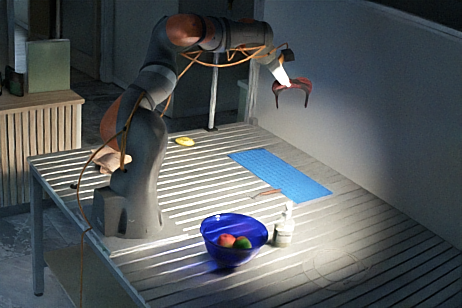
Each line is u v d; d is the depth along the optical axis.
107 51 6.277
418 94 2.076
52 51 3.681
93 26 6.338
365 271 1.865
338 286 1.808
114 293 2.698
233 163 2.710
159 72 2.068
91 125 5.271
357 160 2.475
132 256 2.028
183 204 2.360
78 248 3.051
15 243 3.527
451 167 1.950
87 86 6.296
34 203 2.835
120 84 6.282
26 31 8.749
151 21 5.499
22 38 8.334
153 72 2.070
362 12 2.302
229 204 2.353
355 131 2.465
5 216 3.817
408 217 2.193
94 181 2.553
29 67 3.675
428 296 1.696
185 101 5.420
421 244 1.996
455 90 1.885
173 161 2.735
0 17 5.712
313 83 2.690
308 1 2.619
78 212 2.287
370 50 2.300
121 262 1.995
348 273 1.871
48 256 2.984
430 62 1.987
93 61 6.481
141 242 2.087
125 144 2.003
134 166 2.045
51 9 7.585
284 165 2.675
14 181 3.714
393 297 1.718
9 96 3.684
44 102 3.579
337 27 2.469
